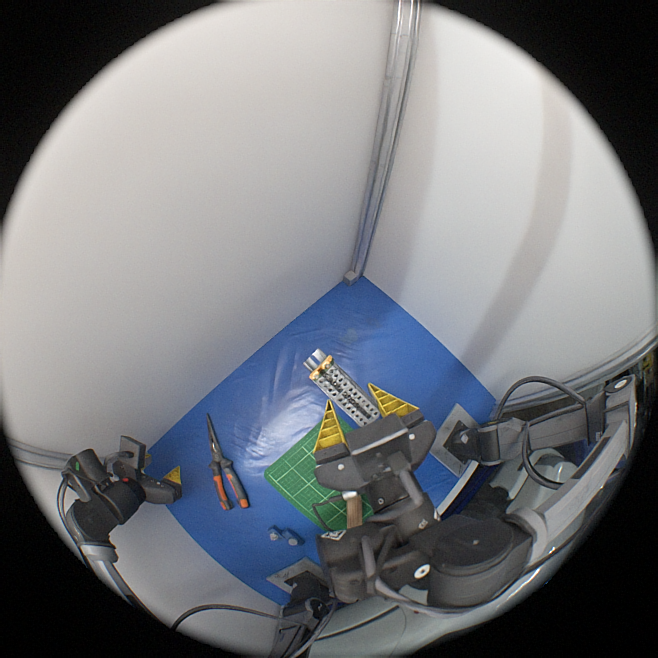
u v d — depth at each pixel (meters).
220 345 0.360
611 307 0.087
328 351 0.497
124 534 0.107
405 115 0.199
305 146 0.194
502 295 0.291
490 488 0.893
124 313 0.163
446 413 0.435
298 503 0.342
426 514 0.110
